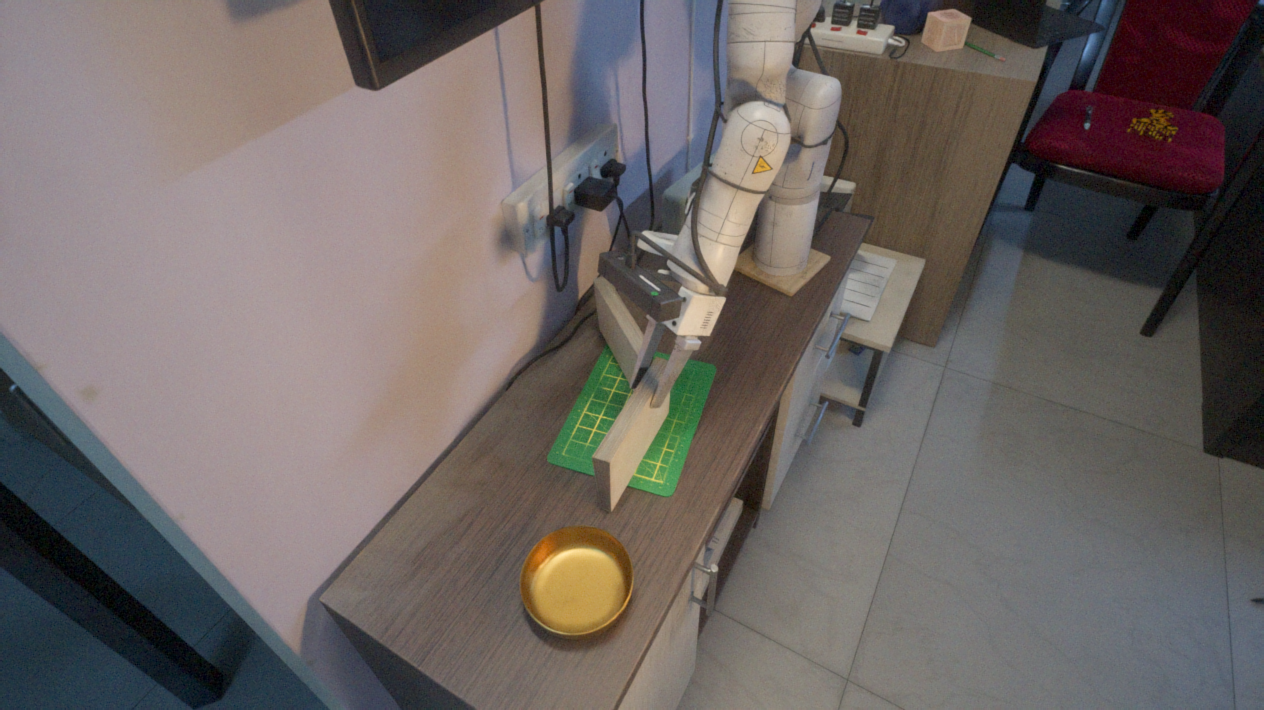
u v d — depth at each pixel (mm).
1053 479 1546
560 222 905
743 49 685
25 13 403
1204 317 1860
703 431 927
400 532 835
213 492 626
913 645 1295
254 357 618
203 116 511
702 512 835
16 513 887
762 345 1042
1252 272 1679
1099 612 1323
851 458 1615
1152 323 1830
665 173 1294
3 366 543
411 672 750
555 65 879
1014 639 1294
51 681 1326
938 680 1248
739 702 1237
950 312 1969
